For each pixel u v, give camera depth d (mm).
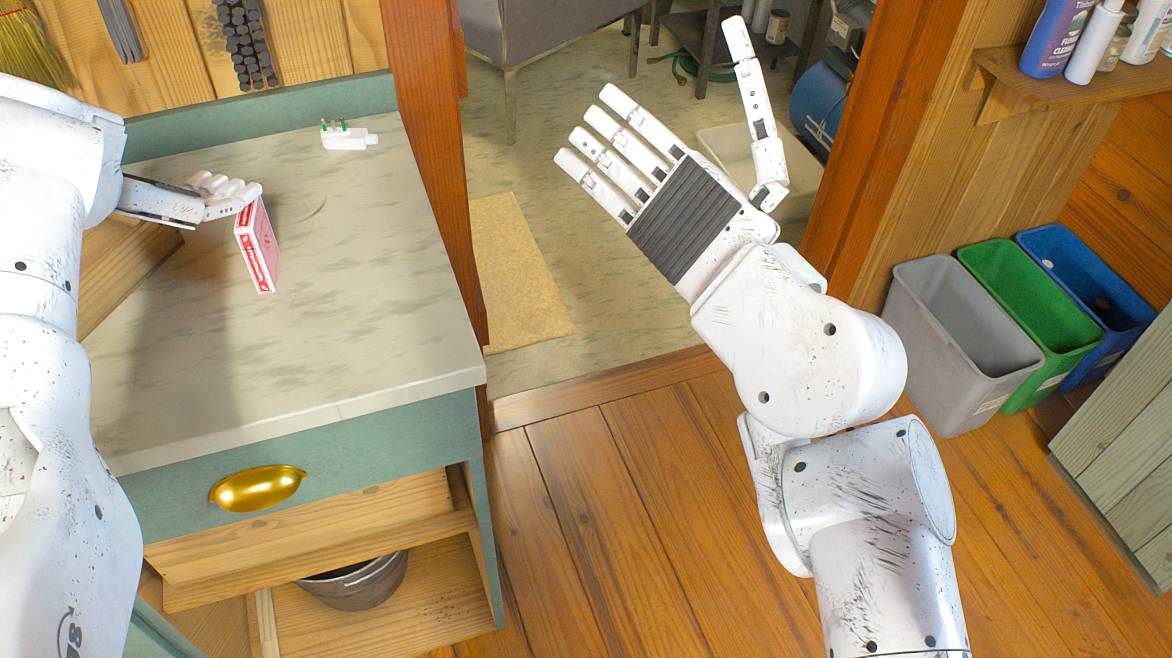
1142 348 1340
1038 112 1553
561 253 2149
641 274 2098
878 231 1669
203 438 663
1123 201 1710
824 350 397
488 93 2729
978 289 1713
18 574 242
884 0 1294
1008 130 1563
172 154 953
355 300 781
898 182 1563
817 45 2746
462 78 1206
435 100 1039
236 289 789
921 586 363
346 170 933
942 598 362
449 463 848
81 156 399
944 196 1659
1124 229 1725
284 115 971
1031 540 1556
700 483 1652
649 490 1638
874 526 388
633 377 1851
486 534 1051
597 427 1749
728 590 1484
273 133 984
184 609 955
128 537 334
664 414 1777
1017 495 1634
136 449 649
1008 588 1482
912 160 1525
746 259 431
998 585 1487
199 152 958
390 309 773
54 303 356
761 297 423
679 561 1526
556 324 1956
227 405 686
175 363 718
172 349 730
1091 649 1387
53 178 386
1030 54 1254
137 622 894
